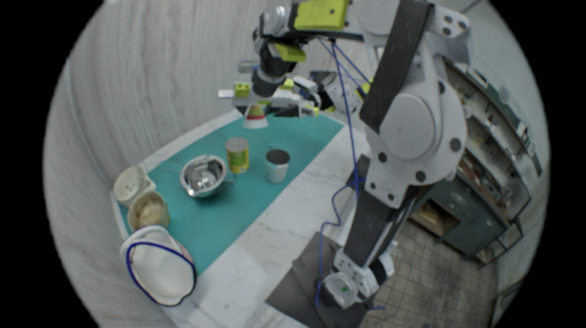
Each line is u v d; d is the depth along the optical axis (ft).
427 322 2.097
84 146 0.603
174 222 1.239
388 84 0.280
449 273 3.335
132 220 0.895
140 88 1.154
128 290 0.404
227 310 0.835
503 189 2.618
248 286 1.030
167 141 1.934
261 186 1.772
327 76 1.530
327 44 2.446
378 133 0.356
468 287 2.553
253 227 1.425
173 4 0.766
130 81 0.970
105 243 0.489
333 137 2.737
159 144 1.818
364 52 2.201
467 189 2.888
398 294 3.084
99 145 0.862
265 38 0.771
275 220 1.521
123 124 1.138
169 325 0.485
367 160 2.144
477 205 2.734
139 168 1.247
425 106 0.228
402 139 0.294
